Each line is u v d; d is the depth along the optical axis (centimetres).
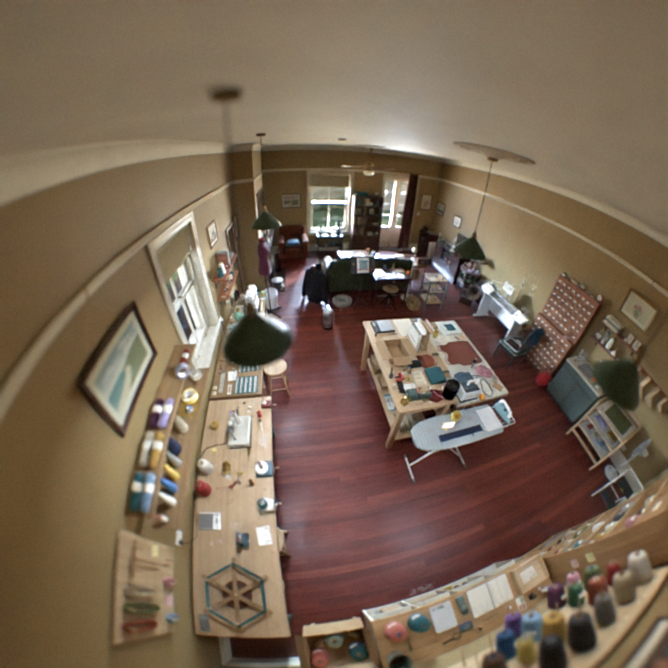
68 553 43.1
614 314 272.3
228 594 117.5
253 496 182.4
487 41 18.6
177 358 180.3
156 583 84.0
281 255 684.3
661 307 191.4
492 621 101.3
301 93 63.3
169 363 175.4
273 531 162.4
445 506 245.5
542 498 239.7
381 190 697.1
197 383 200.0
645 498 99.5
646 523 62.9
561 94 25.5
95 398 88.1
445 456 295.2
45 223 55.5
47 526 39.7
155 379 154.3
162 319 171.9
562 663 29.9
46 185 50.1
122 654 35.4
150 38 14.4
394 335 320.6
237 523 163.0
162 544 107.3
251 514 170.5
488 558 194.2
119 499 88.8
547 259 392.9
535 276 429.0
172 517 115.8
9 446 35.7
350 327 488.8
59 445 60.4
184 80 34.6
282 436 307.8
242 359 101.9
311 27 21.4
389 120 113.5
